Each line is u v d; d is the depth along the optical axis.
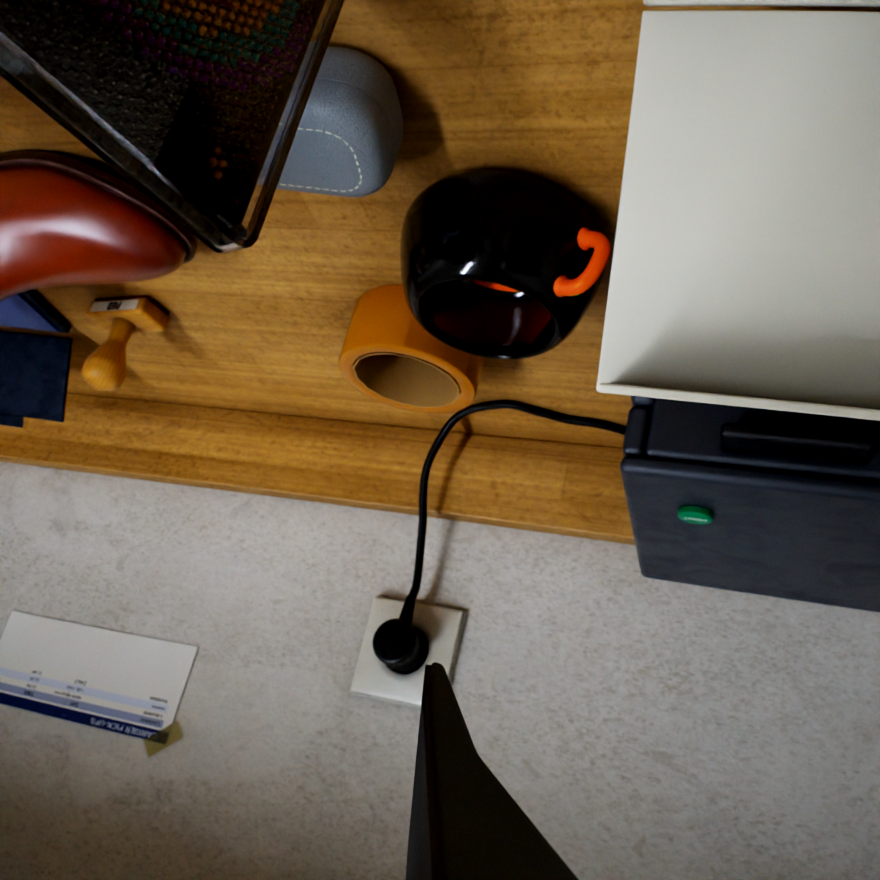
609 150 0.443
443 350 0.582
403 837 0.687
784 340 0.285
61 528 0.895
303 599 0.793
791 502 0.468
